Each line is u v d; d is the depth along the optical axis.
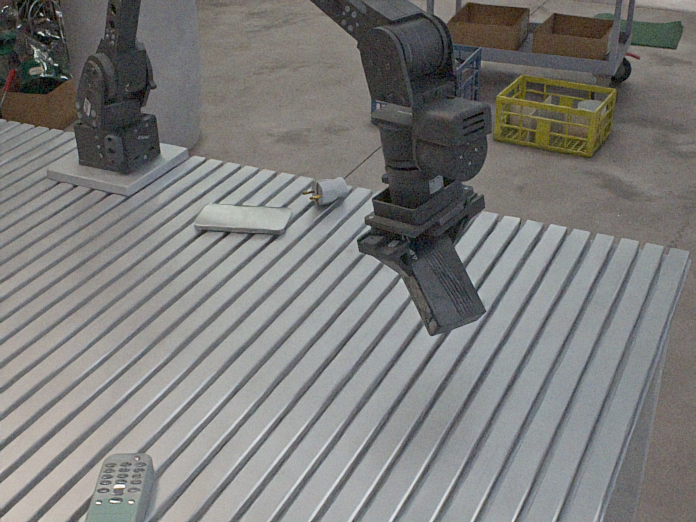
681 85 4.375
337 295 1.189
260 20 5.415
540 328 1.132
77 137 1.483
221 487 0.908
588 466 0.913
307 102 4.263
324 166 3.661
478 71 4.067
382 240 1.004
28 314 1.164
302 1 5.755
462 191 1.020
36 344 1.108
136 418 0.992
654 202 3.348
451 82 0.945
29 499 0.888
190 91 3.669
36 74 3.852
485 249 1.283
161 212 1.396
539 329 1.128
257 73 4.619
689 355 2.557
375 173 3.598
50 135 1.661
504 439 0.950
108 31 1.363
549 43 4.128
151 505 0.879
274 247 1.298
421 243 1.042
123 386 1.036
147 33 3.442
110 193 1.463
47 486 0.902
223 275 1.236
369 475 0.908
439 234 1.001
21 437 0.965
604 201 3.362
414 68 0.923
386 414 0.994
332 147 3.819
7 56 4.079
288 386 1.031
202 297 1.193
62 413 0.997
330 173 3.605
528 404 0.997
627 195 3.400
